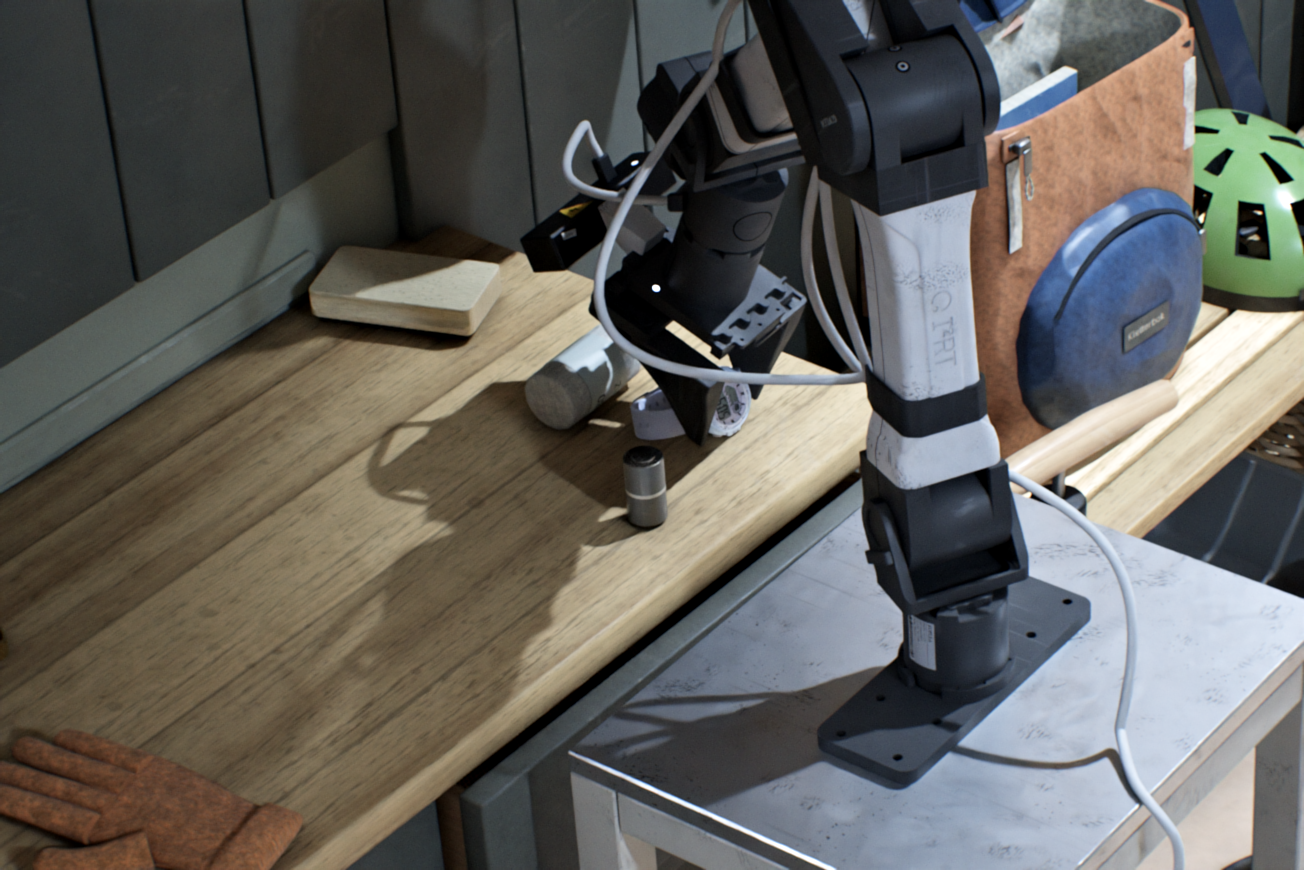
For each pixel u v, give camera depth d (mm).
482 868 2269
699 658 2279
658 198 2377
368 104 2629
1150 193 3010
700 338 2405
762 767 2189
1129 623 2155
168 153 2485
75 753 2211
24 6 2339
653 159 2237
